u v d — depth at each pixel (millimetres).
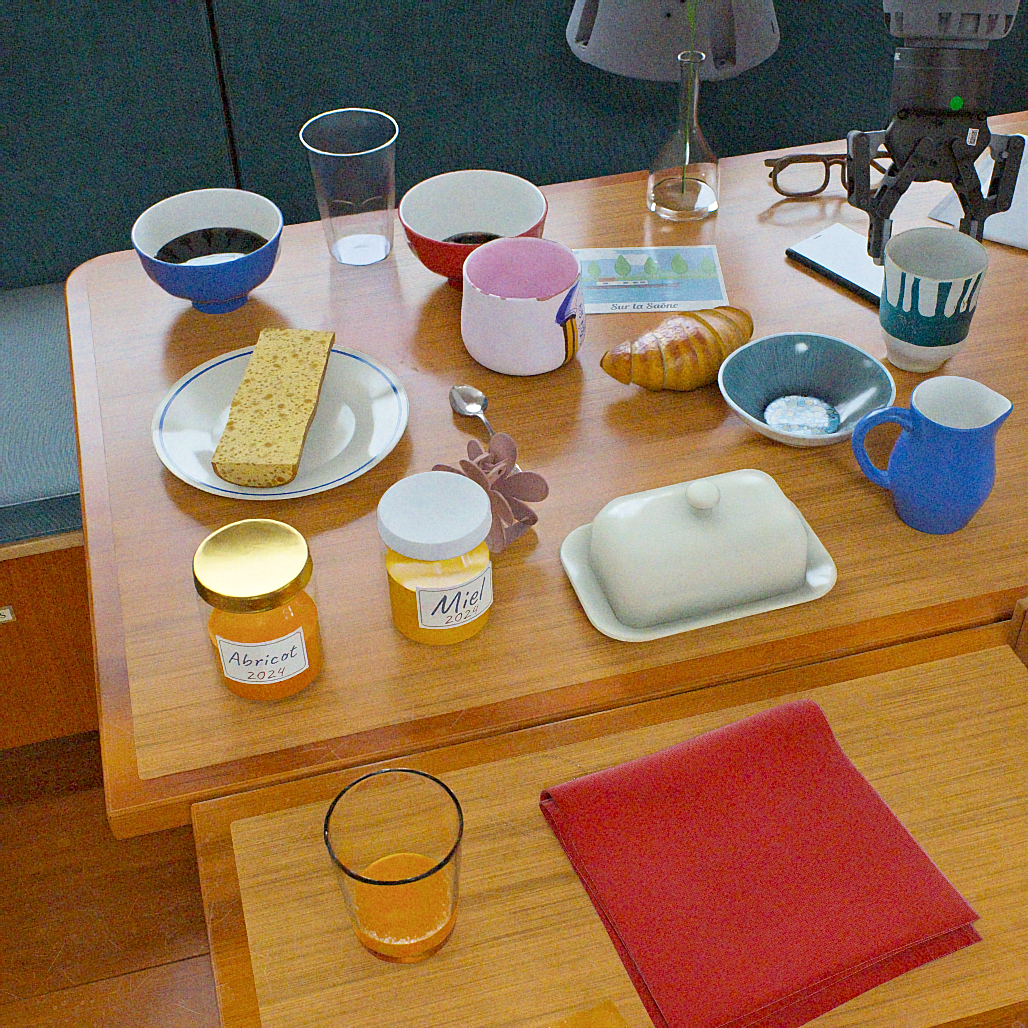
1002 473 1116
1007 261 1333
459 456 1143
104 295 1318
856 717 943
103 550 1072
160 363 1240
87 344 1263
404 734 940
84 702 1778
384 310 1292
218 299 1251
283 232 1393
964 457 1013
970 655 980
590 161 1970
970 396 1043
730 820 875
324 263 1350
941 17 1101
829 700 954
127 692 970
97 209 1824
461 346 1250
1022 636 966
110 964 1653
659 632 979
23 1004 1618
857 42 1959
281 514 1096
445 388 1207
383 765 922
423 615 966
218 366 1205
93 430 1176
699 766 892
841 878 845
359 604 1025
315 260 1354
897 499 1059
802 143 2043
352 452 1130
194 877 1736
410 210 1301
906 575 1037
